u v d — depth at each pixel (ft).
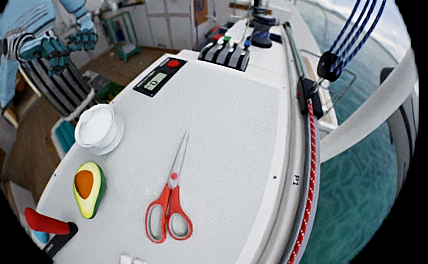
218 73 1.262
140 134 0.838
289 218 0.480
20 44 0.245
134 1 5.760
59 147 2.957
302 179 0.624
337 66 0.627
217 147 0.777
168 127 0.877
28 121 3.850
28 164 2.277
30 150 2.754
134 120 0.915
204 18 5.970
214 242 0.420
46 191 0.430
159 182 0.635
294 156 0.747
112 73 6.166
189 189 0.614
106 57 7.623
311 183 0.478
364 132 0.626
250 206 0.535
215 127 0.871
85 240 0.311
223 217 0.509
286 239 0.395
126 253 0.334
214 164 0.707
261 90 1.099
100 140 0.579
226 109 0.970
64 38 5.124
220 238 0.434
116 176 0.635
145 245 0.390
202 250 0.392
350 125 0.793
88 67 6.986
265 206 0.527
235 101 1.020
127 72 6.107
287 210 0.517
